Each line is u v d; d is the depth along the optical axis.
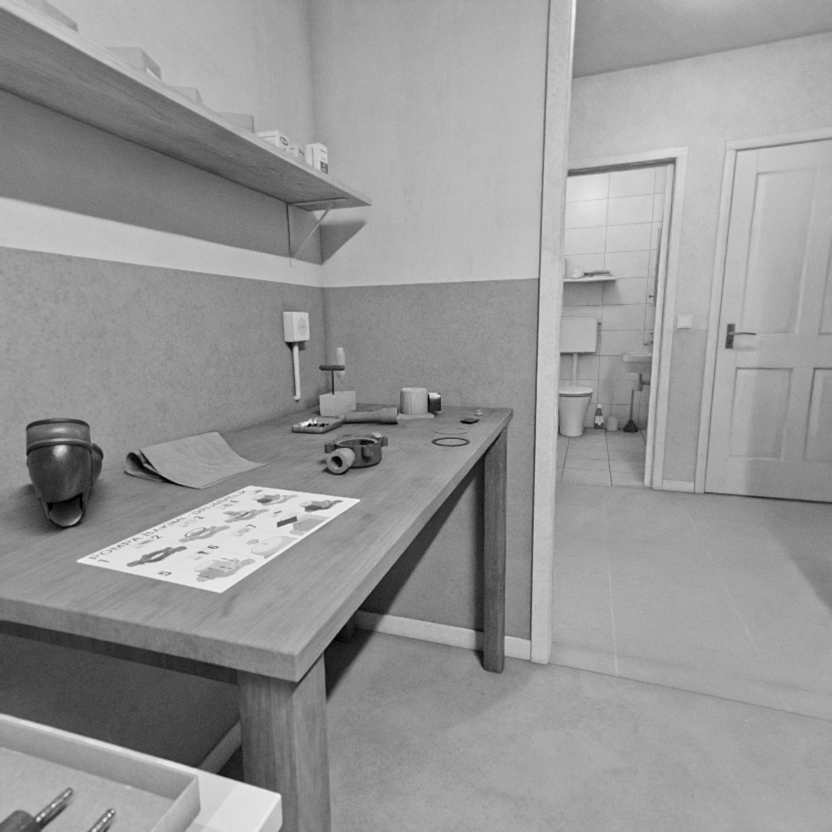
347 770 1.361
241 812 0.408
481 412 1.561
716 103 3.066
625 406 5.440
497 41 1.492
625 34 2.795
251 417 1.442
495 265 1.596
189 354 1.212
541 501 1.663
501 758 1.390
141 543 0.659
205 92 1.234
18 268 0.855
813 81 2.918
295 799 0.482
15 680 0.881
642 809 1.250
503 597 1.676
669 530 2.844
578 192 5.238
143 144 1.059
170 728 1.213
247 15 1.370
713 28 2.776
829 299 3.063
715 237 3.175
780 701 1.591
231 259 1.338
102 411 1.005
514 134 1.518
